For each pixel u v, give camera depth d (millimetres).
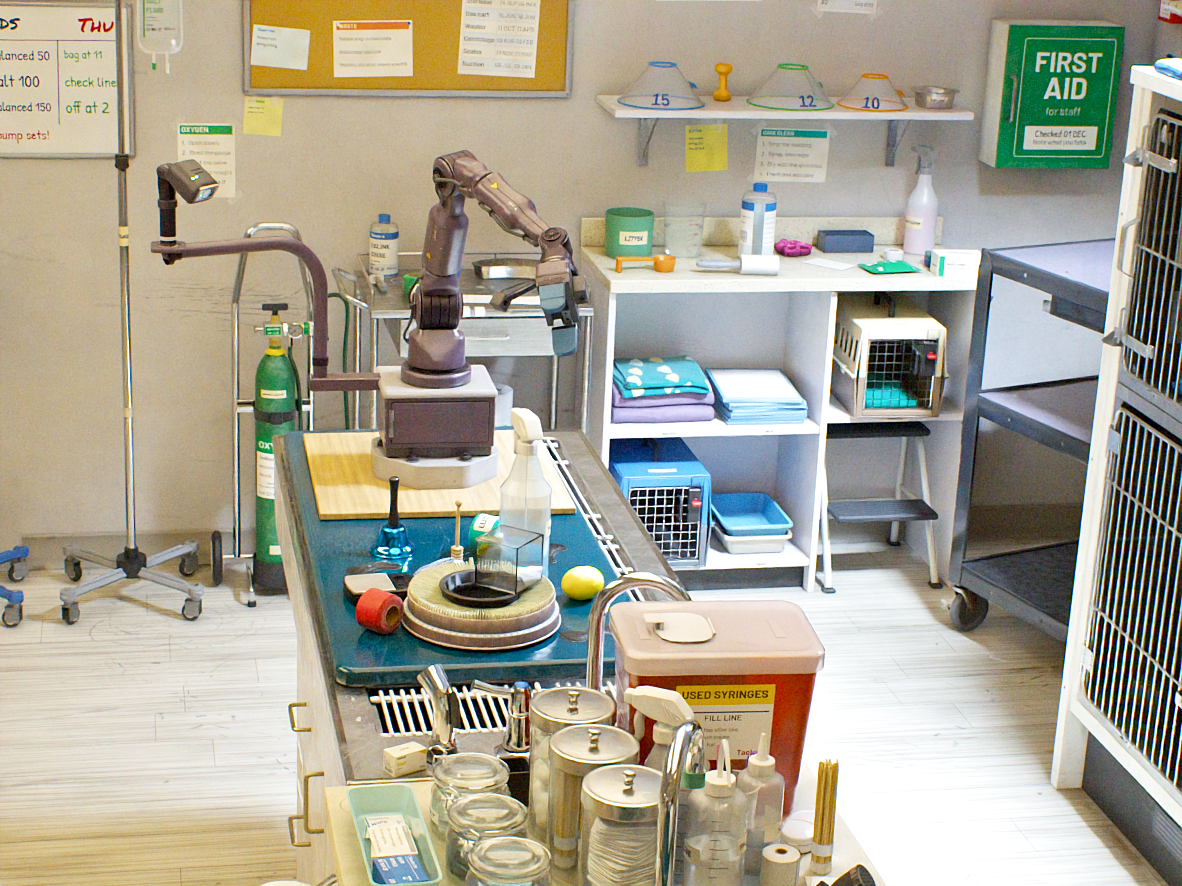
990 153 6145
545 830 2788
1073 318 5371
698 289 5753
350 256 5969
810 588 6124
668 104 5760
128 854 4564
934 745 5221
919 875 4616
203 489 6096
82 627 5687
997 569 5816
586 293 3466
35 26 5608
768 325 6251
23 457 5967
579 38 5903
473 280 5871
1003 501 6602
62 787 4836
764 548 6115
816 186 6169
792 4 5989
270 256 5926
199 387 6002
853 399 5954
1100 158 6160
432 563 3575
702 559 5997
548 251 3519
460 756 2831
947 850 4726
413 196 5951
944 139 6199
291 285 5962
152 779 4890
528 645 3327
